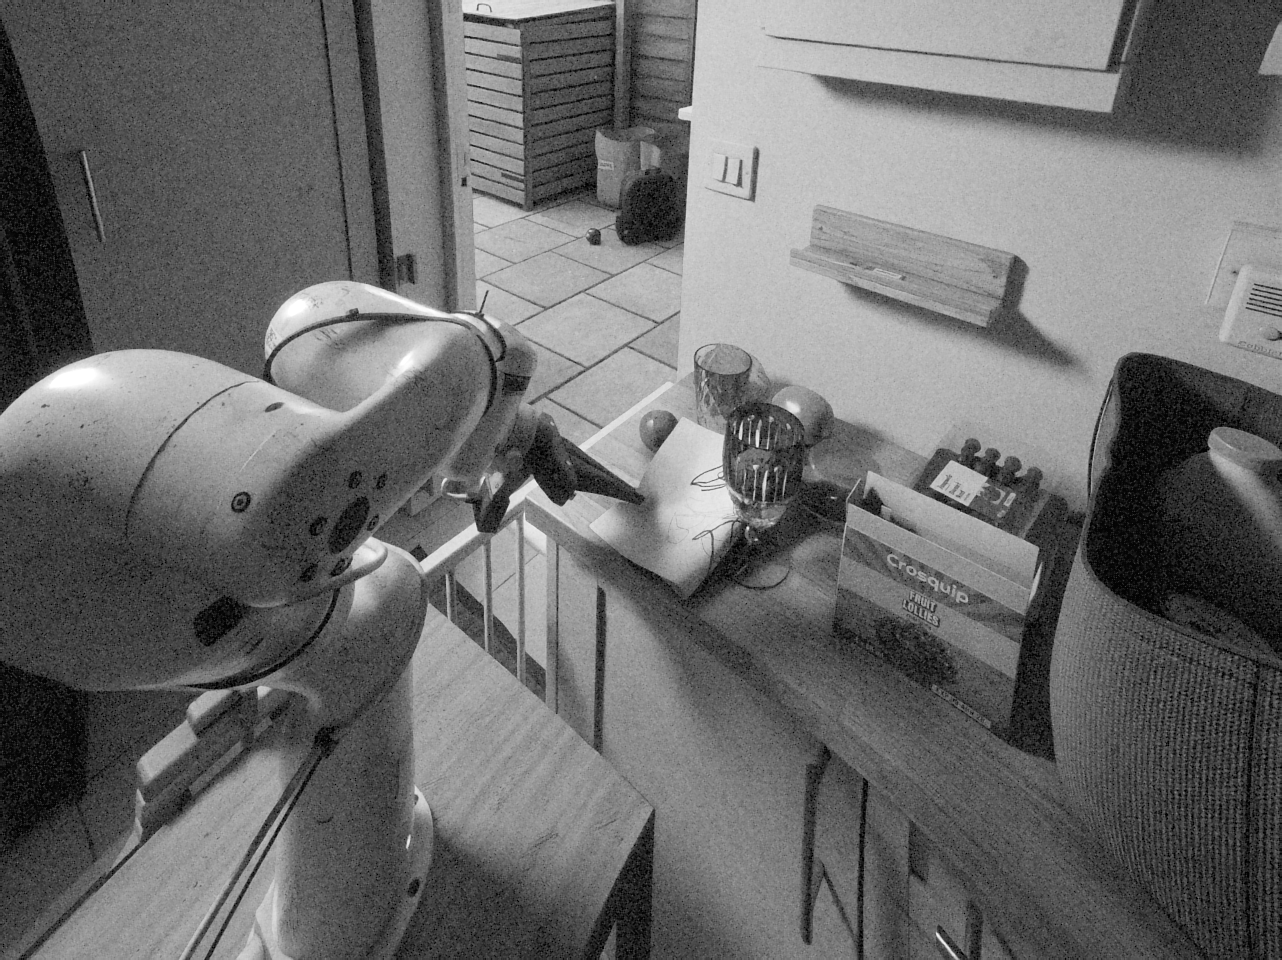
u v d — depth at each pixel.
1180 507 0.707
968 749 0.685
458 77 1.841
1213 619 0.672
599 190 4.506
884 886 0.763
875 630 0.744
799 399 1.039
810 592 0.820
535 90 4.247
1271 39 0.738
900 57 0.858
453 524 2.088
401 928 0.664
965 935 0.688
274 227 1.648
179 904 0.705
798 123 1.059
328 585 0.387
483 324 0.650
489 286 3.475
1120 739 0.564
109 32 1.343
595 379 2.774
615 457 1.013
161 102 1.426
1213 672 0.518
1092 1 0.726
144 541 0.344
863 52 0.883
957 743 0.688
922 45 0.832
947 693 0.714
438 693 0.824
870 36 0.866
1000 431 0.984
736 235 1.174
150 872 0.723
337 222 1.763
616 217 3.979
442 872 0.696
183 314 1.545
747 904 0.912
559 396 2.666
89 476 0.347
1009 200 0.908
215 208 1.543
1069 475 0.943
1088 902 0.620
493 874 0.693
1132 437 0.842
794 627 0.779
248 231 1.606
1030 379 0.943
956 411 1.015
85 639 0.378
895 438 1.083
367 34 1.692
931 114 0.941
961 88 0.825
